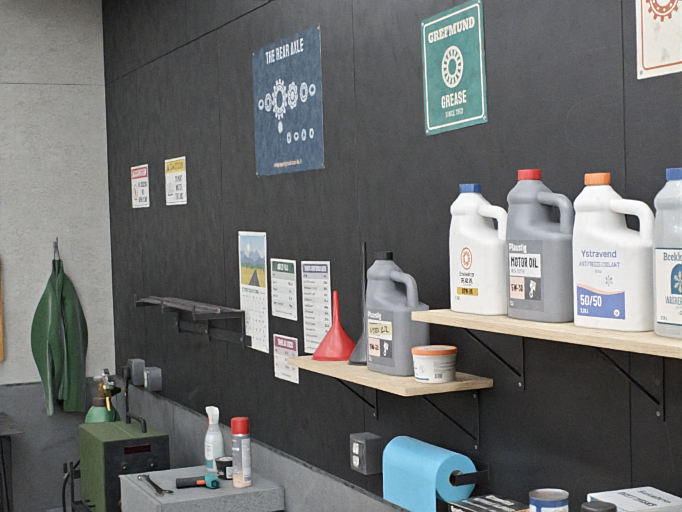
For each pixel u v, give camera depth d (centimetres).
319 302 364.2
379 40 319.1
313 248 367.3
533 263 225.2
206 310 423.6
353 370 296.0
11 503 535.8
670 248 189.8
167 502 381.8
